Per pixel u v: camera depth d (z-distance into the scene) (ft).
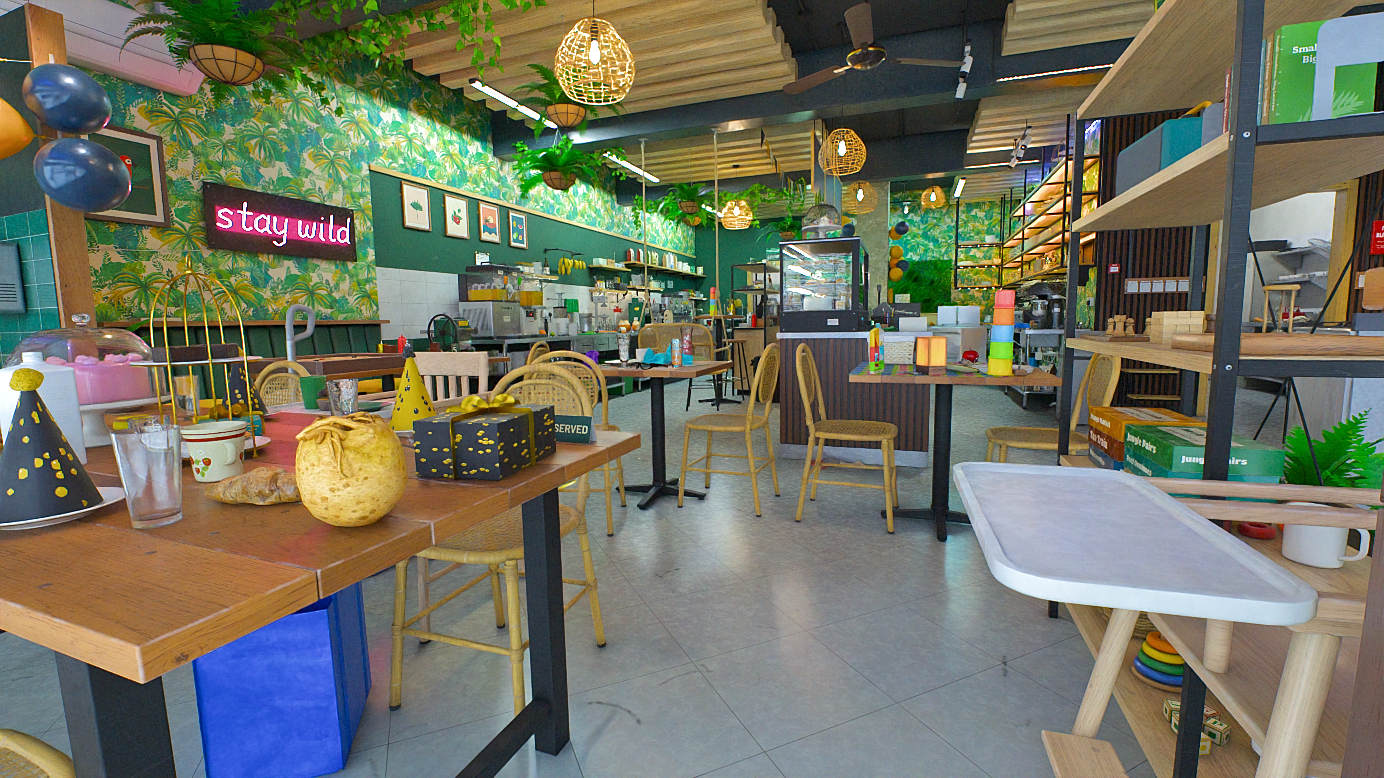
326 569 1.911
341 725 4.250
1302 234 24.029
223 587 1.762
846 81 16.121
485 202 20.229
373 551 2.082
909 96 15.610
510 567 4.476
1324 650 1.665
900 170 24.383
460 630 6.209
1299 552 3.270
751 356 25.073
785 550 8.245
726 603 6.723
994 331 7.758
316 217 14.359
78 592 1.731
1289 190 3.878
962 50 14.431
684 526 9.288
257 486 2.546
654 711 4.863
